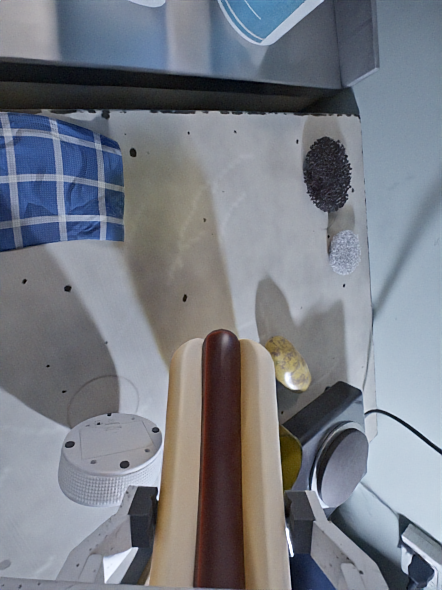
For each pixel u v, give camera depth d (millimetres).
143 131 223
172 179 242
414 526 530
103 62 218
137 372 248
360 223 405
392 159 361
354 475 366
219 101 341
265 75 304
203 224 264
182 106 331
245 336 312
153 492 123
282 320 341
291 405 373
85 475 167
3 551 207
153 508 124
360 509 658
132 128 218
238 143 273
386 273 419
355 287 420
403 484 521
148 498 120
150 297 245
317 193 331
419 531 520
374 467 573
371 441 557
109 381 235
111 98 277
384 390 491
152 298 246
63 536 230
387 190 379
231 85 297
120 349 237
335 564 99
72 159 198
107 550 102
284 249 327
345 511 714
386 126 354
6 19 183
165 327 257
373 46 326
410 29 301
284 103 394
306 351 375
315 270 363
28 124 181
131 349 242
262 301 319
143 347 248
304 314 363
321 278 372
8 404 197
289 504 120
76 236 206
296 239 336
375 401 507
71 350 216
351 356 440
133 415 239
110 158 207
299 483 320
